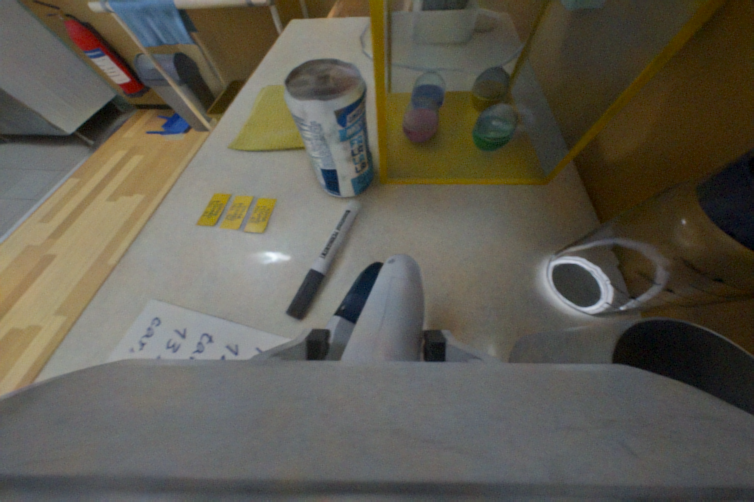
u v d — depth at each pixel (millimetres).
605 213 223
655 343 114
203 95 1596
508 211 232
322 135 176
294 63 416
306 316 192
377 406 53
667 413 51
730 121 142
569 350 112
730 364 94
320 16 1294
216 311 199
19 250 1330
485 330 179
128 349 182
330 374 65
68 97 1641
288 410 51
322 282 206
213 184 275
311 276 193
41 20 1476
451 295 194
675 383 62
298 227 237
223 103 1544
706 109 154
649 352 120
